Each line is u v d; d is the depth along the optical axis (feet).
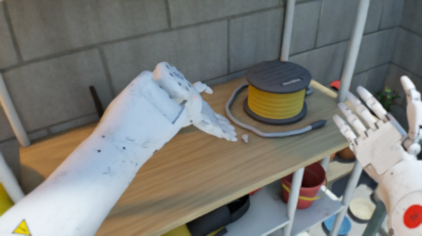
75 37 2.497
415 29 4.412
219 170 2.362
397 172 1.175
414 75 4.707
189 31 2.972
